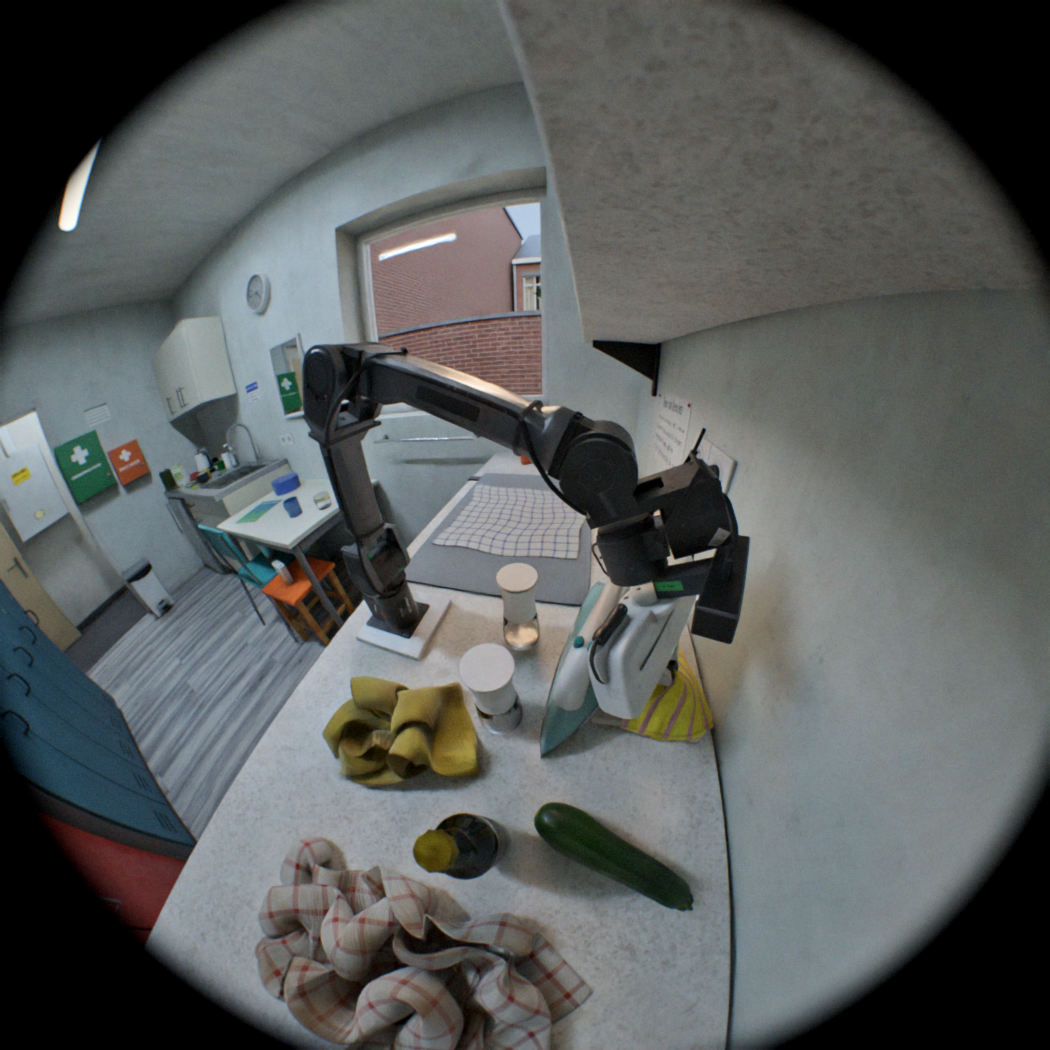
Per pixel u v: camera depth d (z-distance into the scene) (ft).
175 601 4.520
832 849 0.210
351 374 0.693
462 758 0.857
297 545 3.379
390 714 0.907
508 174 2.168
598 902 0.439
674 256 0.448
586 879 0.513
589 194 0.264
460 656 1.352
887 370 0.320
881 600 0.362
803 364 0.621
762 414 0.903
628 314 1.171
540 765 0.893
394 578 1.309
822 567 0.579
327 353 0.614
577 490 0.658
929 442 0.246
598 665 0.616
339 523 6.053
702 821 0.621
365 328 3.999
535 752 0.941
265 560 4.241
